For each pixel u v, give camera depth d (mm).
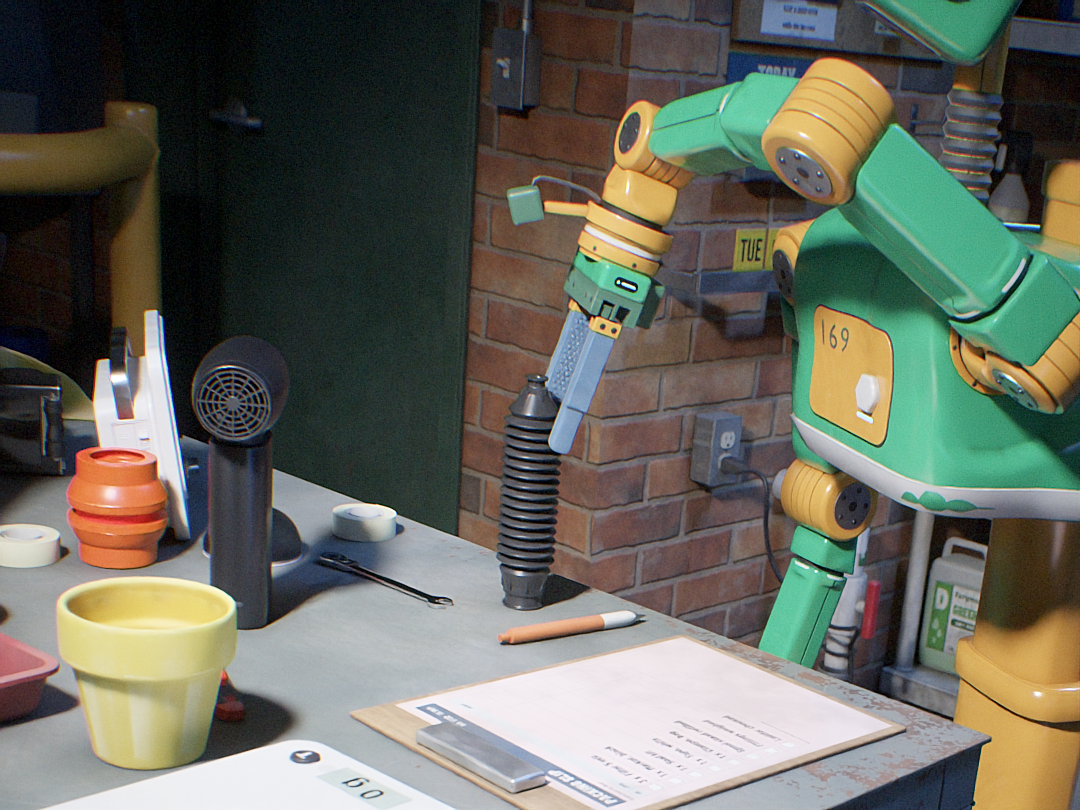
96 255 3668
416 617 1413
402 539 1600
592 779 1152
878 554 3705
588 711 1260
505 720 1227
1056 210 1480
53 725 1144
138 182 2888
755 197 3038
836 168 1170
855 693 1368
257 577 1331
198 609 1136
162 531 1447
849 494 1663
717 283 2841
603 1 2713
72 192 3548
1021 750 1588
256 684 1247
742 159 1248
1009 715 1591
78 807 1002
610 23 2715
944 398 1339
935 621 3829
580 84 2778
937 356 1323
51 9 3560
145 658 1051
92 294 3662
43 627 1300
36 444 1636
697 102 1271
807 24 2977
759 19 2882
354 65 3297
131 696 1067
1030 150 3485
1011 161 3482
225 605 1114
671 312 2963
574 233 2856
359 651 1329
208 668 1079
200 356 3712
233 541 1314
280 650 1312
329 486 3622
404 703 1234
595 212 1349
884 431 1391
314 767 1087
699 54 2822
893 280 1358
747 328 3133
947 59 1348
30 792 1052
